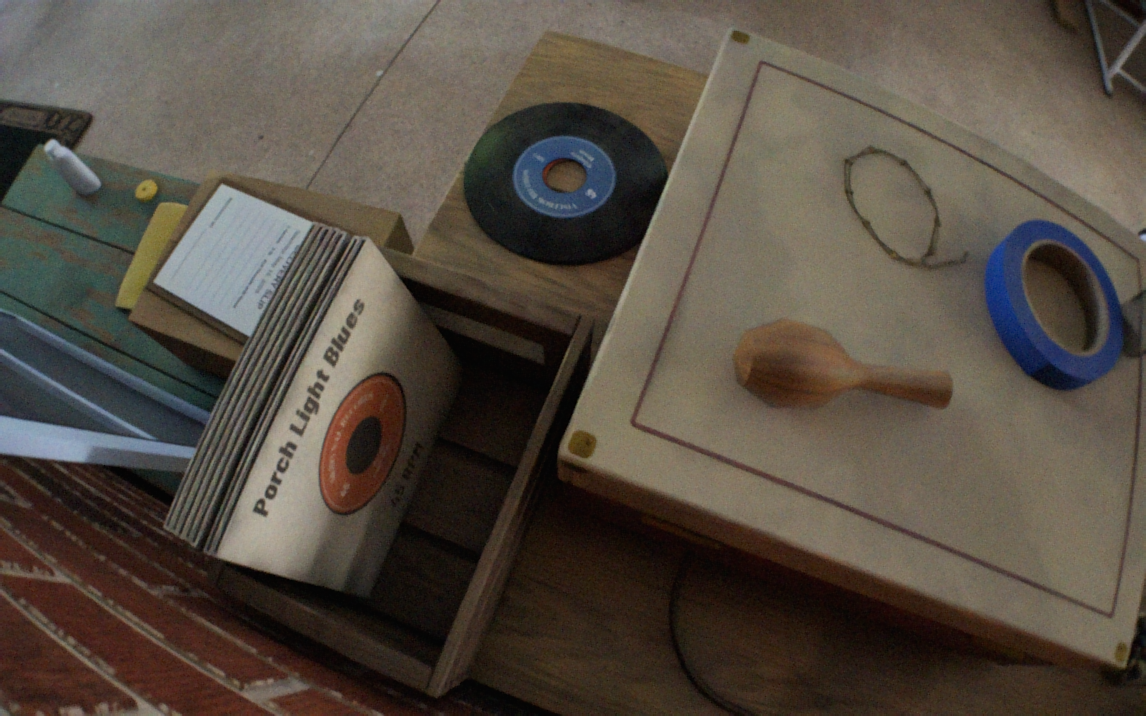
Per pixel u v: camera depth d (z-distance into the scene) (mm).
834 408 362
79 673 173
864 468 354
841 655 485
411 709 364
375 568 486
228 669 272
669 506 367
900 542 343
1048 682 469
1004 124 1494
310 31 1581
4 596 197
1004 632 344
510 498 389
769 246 387
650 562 507
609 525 514
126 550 398
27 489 386
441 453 517
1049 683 469
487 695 525
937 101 1505
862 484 352
